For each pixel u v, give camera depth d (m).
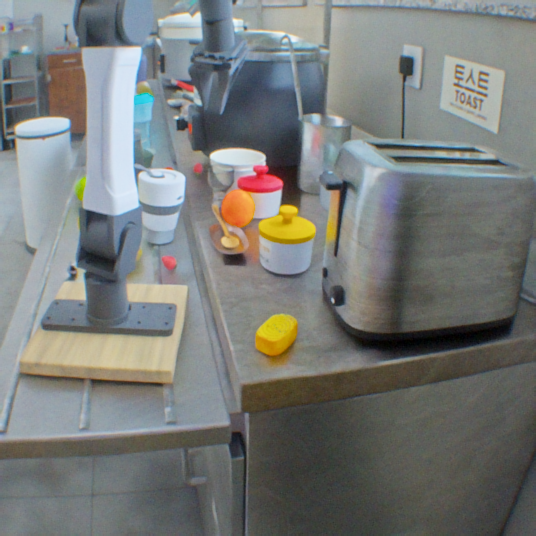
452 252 0.608
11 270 2.801
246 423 0.605
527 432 0.748
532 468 0.797
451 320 0.645
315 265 0.837
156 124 2.041
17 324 0.743
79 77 5.251
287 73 1.173
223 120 1.211
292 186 1.193
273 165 1.251
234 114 1.194
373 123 1.403
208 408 0.612
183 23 2.432
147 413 0.597
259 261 0.842
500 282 0.642
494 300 0.650
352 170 0.624
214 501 0.869
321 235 0.946
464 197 0.586
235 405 0.623
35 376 0.639
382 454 0.672
